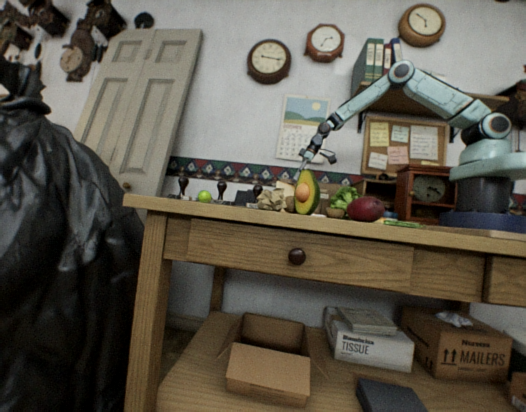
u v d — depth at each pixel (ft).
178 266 3.382
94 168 1.559
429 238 1.052
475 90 3.097
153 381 1.332
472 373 2.038
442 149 3.071
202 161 3.437
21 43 3.761
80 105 3.714
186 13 3.615
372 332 2.243
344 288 3.132
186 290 3.350
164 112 3.154
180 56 3.396
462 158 1.578
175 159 3.482
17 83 1.309
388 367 2.156
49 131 1.367
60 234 1.197
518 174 1.260
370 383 1.757
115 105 3.239
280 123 3.351
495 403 1.762
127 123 3.100
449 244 1.042
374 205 1.333
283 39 3.421
